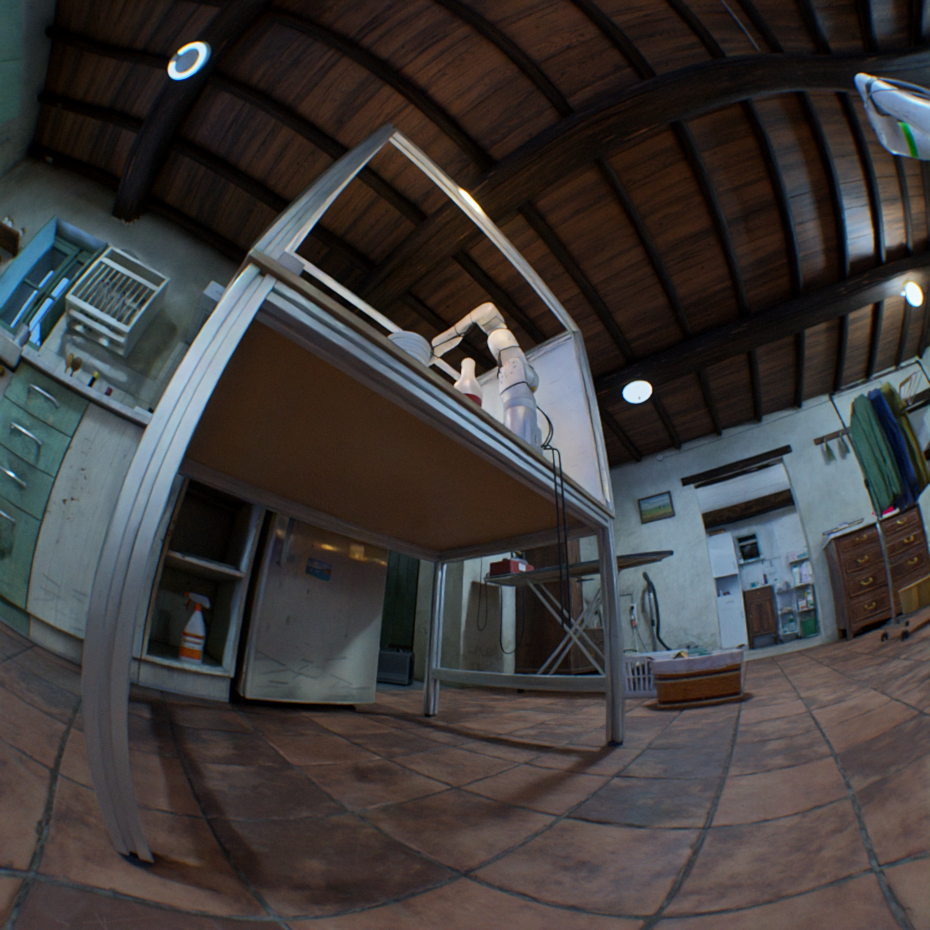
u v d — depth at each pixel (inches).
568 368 63.42
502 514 46.34
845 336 75.80
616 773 24.04
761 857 5.39
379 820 15.75
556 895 8.10
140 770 10.95
